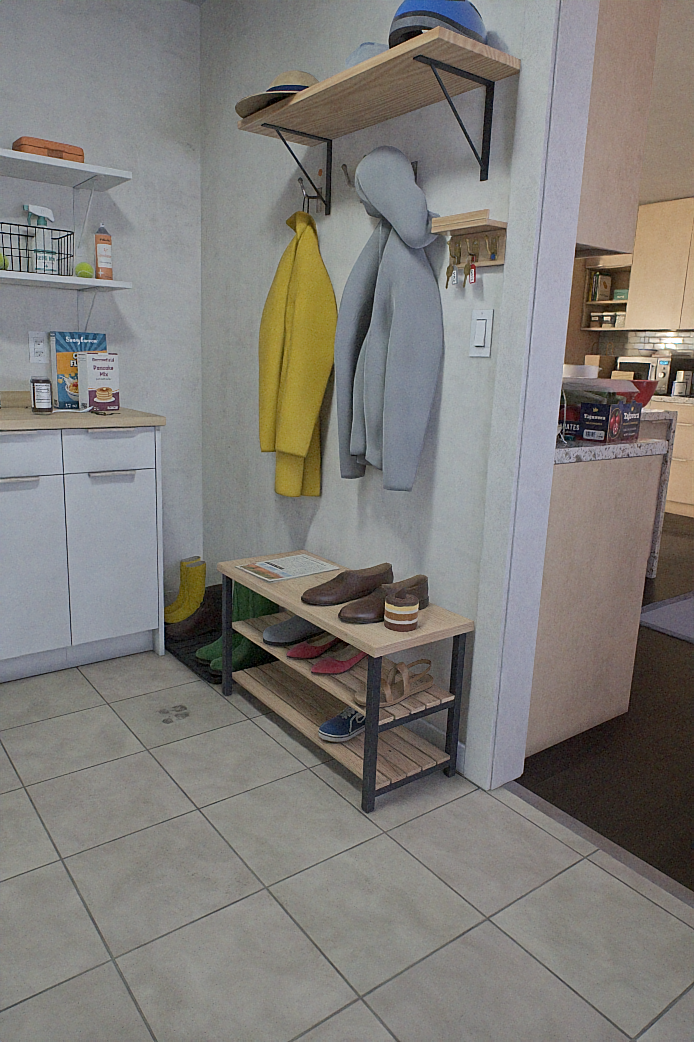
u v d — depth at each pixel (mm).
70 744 2108
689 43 2970
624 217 1910
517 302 1710
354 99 1870
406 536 2140
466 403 1895
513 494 1783
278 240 2529
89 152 2675
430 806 1881
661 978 1379
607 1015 1296
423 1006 1300
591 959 1417
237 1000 1298
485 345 1816
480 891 1587
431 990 1334
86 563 2498
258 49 2510
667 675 2733
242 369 2822
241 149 2665
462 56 1579
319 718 2170
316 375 2294
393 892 1574
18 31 2469
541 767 2081
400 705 1886
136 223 2825
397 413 1917
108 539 2528
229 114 2709
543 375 1756
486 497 1850
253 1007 1286
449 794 1936
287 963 1381
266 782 1958
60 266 2692
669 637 3117
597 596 2190
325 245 2314
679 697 2555
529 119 1633
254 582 2171
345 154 2189
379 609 1886
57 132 2599
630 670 2394
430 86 1761
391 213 1858
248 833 1749
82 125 2644
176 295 2976
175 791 1904
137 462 2537
